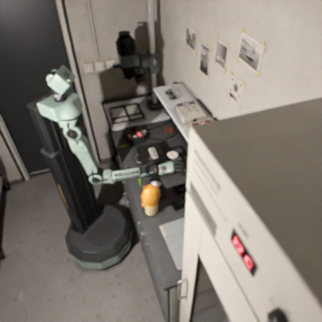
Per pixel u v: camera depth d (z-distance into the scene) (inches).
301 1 34.69
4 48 91.17
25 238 103.14
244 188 21.52
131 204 95.63
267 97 46.77
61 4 86.63
